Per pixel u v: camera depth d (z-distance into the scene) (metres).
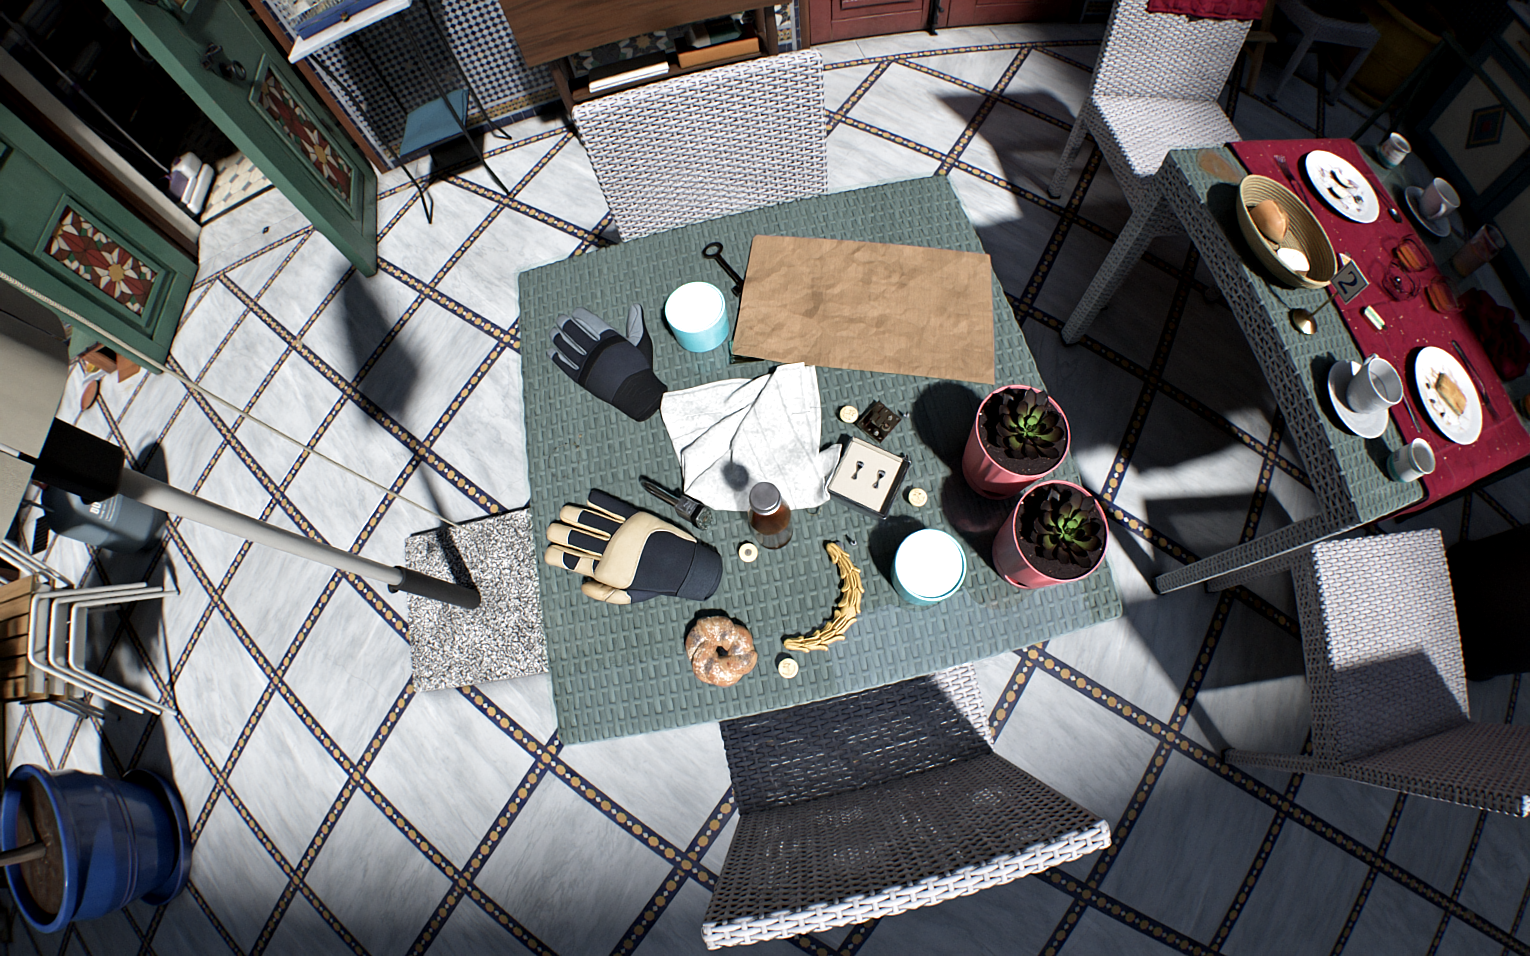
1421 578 0.929
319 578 1.731
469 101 2.111
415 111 1.901
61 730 1.674
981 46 2.138
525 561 1.613
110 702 1.686
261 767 1.554
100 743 1.637
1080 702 1.380
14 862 0.951
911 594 0.728
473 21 1.796
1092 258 1.763
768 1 1.684
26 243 1.418
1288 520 1.431
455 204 2.158
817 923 0.569
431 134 1.840
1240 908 1.133
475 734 1.529
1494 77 1.221
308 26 1.311
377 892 1.407
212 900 1.419
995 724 1.394
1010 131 1.966
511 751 1.506
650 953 1.306
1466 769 0.604
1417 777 0.658
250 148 1.414
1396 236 0.864
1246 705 1.302
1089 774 1.321
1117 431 1.582
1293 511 1.436
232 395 2.032
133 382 2.184
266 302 2.165
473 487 1.758
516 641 1.547
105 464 0.570
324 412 1.928
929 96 2.059
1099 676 1.392
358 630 1.661
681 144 1.089
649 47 2.088
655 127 1.043
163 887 1.429
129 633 1.767
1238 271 0.907
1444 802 1.074
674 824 1.408
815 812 0.914
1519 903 0.873
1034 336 1.700
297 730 1.581
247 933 1.379
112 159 1.843
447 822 1.459
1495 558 1.063
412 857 1.434
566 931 1.341
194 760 1.581
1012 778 0.808
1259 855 1.169
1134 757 1.315
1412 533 0.965
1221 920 1.133
